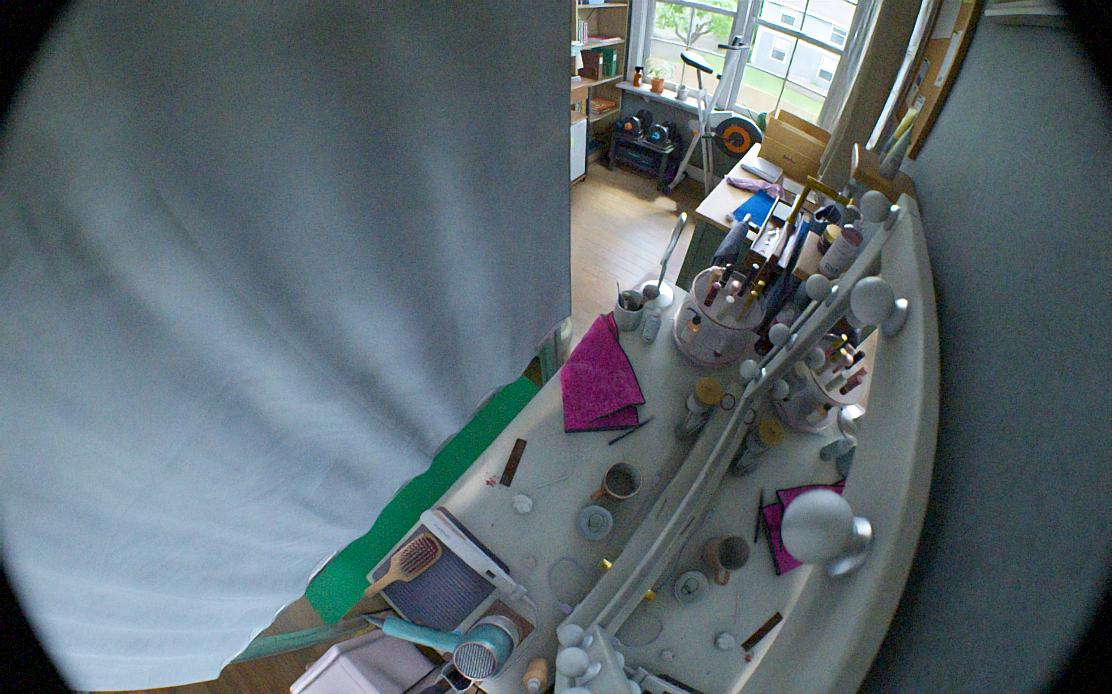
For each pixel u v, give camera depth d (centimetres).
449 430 68.7
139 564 16.1
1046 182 7.6
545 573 65.1
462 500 73.8
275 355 27.2
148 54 6.0
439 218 38.5
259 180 19.0
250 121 15.6
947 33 22.8
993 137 15.1
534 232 54.9
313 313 30.2
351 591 98.0
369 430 45.1
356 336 37.1
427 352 48.7
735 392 82.6
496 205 42.1
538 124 40.4
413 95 25.9
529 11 26.8
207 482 24.1
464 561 66.0
